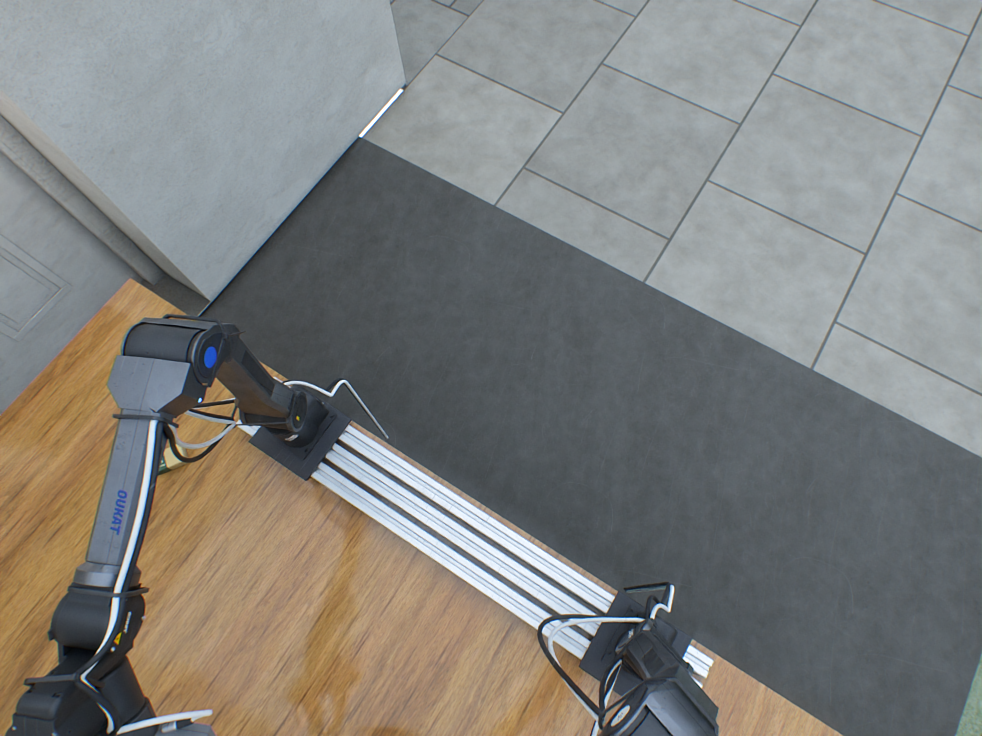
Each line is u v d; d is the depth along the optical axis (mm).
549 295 2048
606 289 2052
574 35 2480
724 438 1860
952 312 2002
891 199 2166
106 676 586
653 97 2355
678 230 2135
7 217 1582
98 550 586
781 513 1776
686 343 1976
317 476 1028
